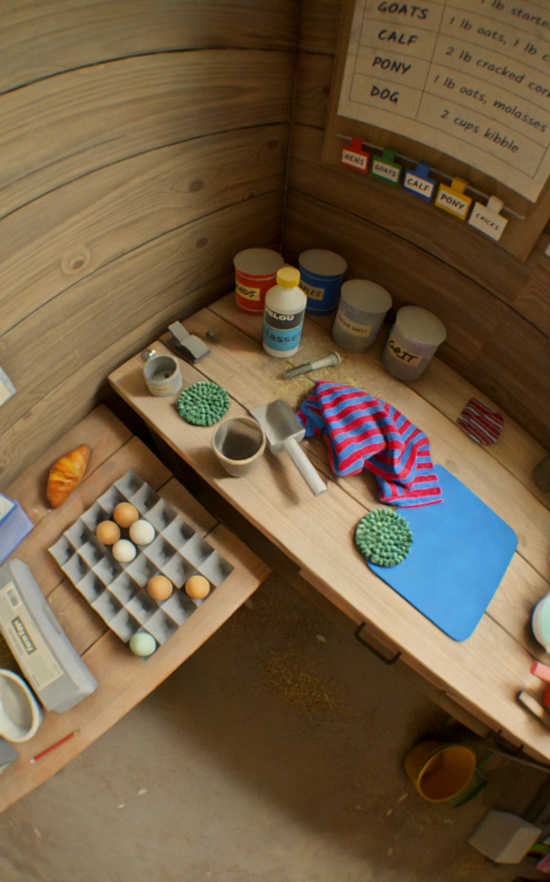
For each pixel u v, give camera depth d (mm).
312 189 672
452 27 187
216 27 262
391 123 421
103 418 756
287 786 991
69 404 696
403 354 679
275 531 583
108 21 170
